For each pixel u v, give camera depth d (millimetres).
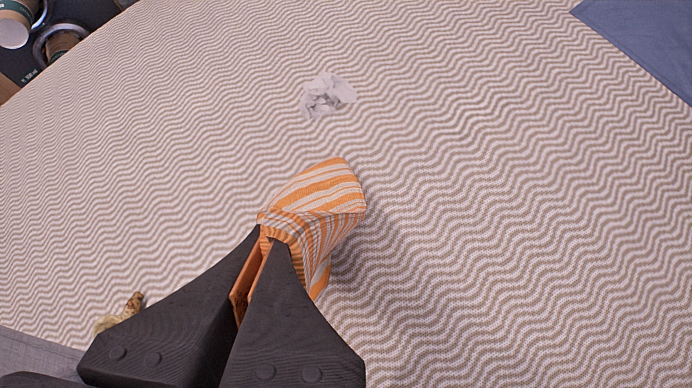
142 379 74
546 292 269
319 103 359
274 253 127
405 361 270
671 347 229
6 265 376
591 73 335
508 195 304
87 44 512
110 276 342
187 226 347
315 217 167
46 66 661
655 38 337
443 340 271
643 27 346
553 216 290
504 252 288
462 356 264
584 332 251
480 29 378
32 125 465
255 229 145
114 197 378
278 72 400
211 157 372
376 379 269
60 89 481
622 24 352
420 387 261
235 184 355
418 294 288
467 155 325
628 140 301
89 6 637
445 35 382
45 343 324
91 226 369
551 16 371
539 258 280
